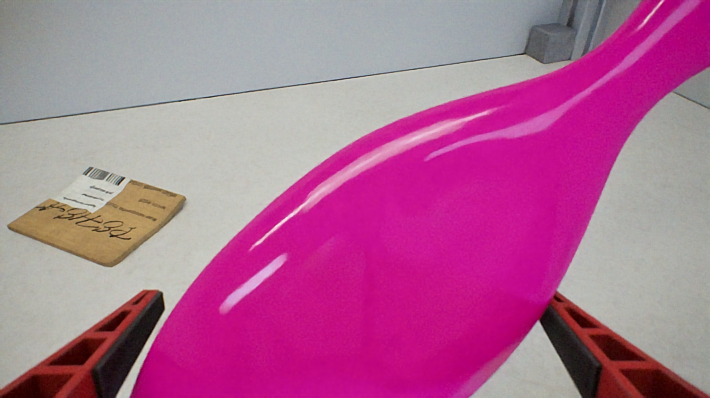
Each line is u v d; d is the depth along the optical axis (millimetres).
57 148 411
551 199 102
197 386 96
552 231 102
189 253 310
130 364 102
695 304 283
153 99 479
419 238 100
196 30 457
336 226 100
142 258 306
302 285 98
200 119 458
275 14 475
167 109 474
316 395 96
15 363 245
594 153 106
